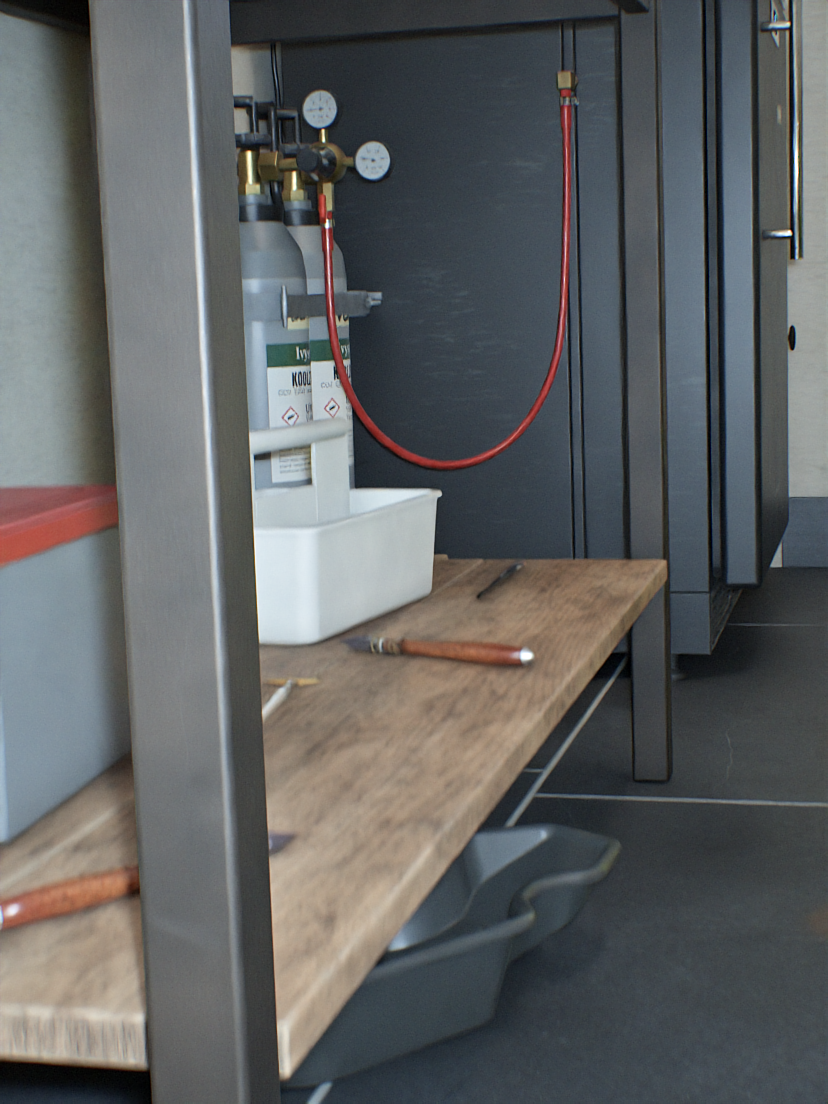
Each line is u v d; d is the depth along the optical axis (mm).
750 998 1240
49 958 729
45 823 921
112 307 589
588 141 2180
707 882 1485
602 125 2173
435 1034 1177
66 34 1779
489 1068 1142
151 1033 623
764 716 2053
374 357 2282
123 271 586
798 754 1881
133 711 607
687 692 2189
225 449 596
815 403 3092
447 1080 1126
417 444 2284
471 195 2223
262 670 1288
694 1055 1151
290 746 1064
